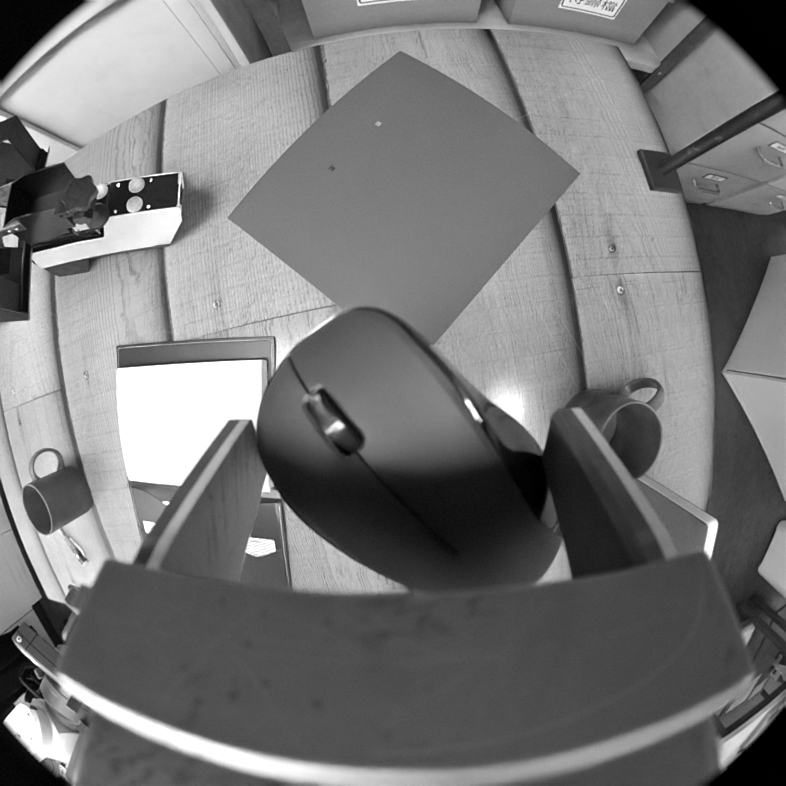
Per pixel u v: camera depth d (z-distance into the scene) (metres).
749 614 1.080
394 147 0.370
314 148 0.373
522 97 0.351
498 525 0.086
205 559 0.073
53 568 0.492
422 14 0.454
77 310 0.415
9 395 0.442
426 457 0.084
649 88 0.547
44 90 0.276
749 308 1.006
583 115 0.350
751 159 0.495
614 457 0.076
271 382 0.103
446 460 0.084
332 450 0.089
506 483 0.085
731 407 1.070
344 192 0.380
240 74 0.358
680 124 0.552
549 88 0.346
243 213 0.387
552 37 0.327
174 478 0.414
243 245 0.396
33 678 0.799
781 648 0.746
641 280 0.380
